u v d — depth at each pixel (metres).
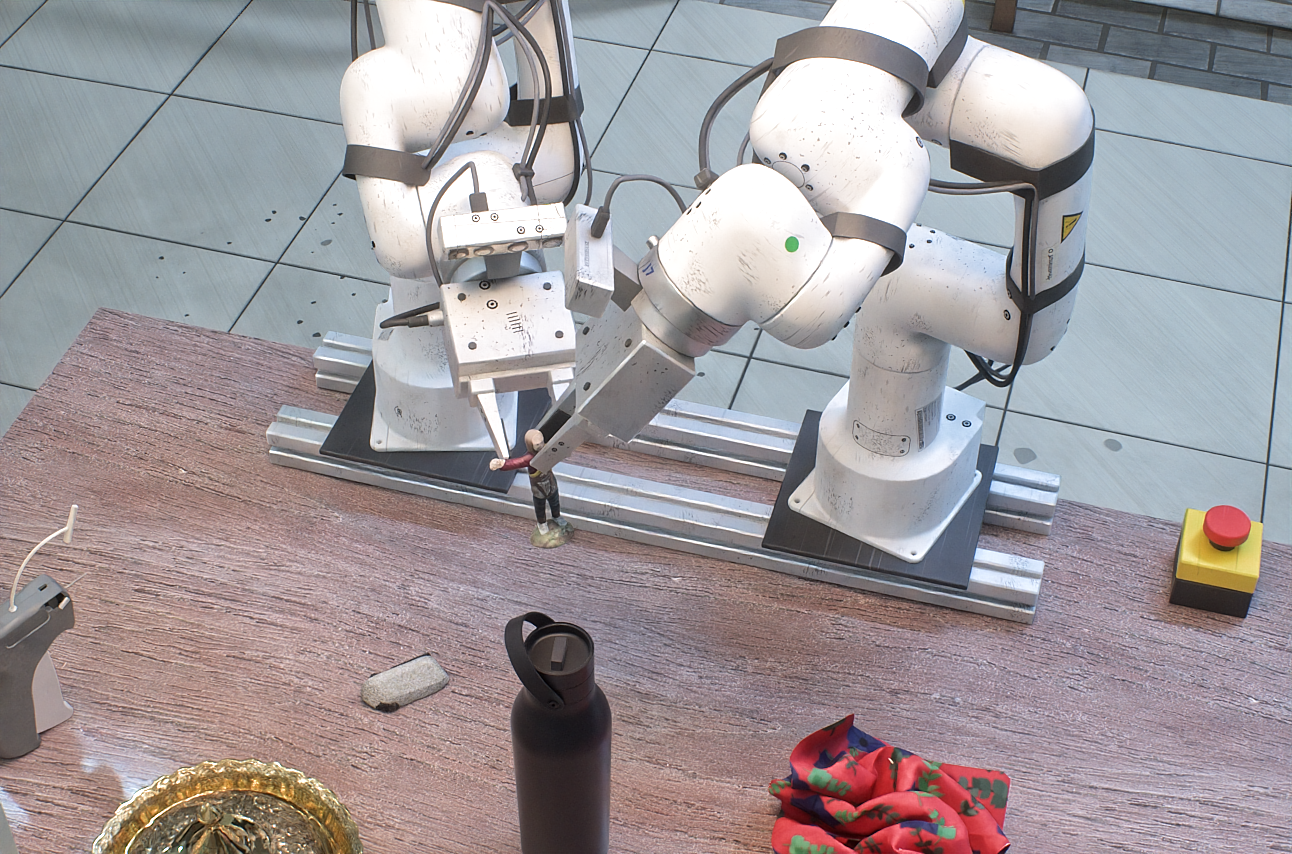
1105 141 3.580
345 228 3.369
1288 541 2.852
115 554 1.771
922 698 1.661
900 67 1.319
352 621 1.717
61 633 1.702
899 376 1.627
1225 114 3.652
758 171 1.272
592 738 1.418
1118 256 3.334
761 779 1.599
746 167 1.278
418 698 1.652
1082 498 2.913
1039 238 1.440
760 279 1.267
